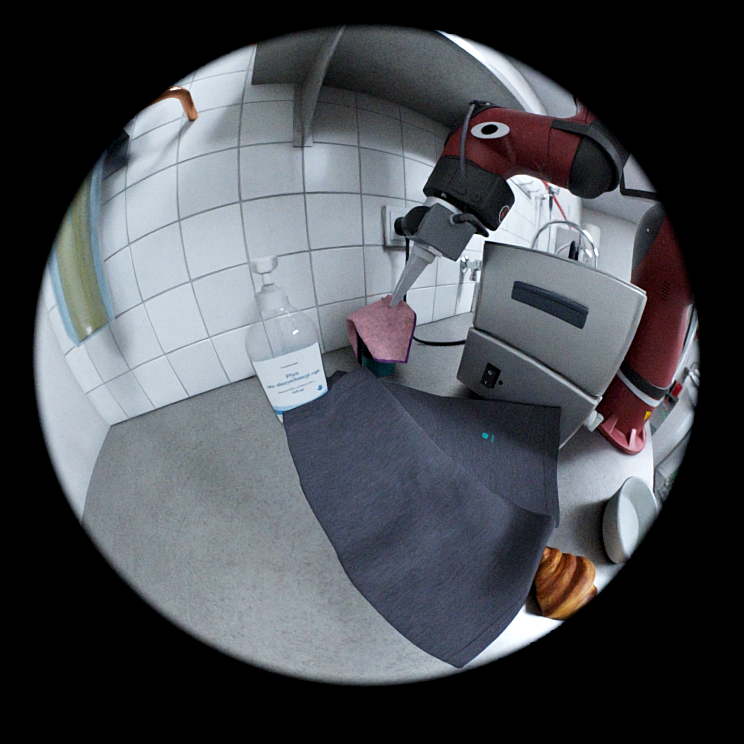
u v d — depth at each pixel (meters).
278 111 0.115
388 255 0.347
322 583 0.081
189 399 0.266
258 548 0.100
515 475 0.145
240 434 0.216
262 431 0.224
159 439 0.180
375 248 0.327
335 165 0.214
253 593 0.059
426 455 0.168
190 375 0.257
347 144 0.198
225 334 0.267
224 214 0.182
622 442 0.101
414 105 0.160
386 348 0.258
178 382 0.247
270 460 0.189
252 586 0.065
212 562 0.072
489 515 0.107
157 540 0.059
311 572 0.089
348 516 0.136
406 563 0.093
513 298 0.151
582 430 0.162
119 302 0.131
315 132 0.165
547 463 0.140
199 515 0.111
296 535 0.119
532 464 0.149
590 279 0.082
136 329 0.168
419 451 0.173
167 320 0.200
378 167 0.243
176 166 0.094
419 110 0.175
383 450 0.187
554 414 0.138
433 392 0.278
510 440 0.184
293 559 0.098
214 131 0.091
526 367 0.169
